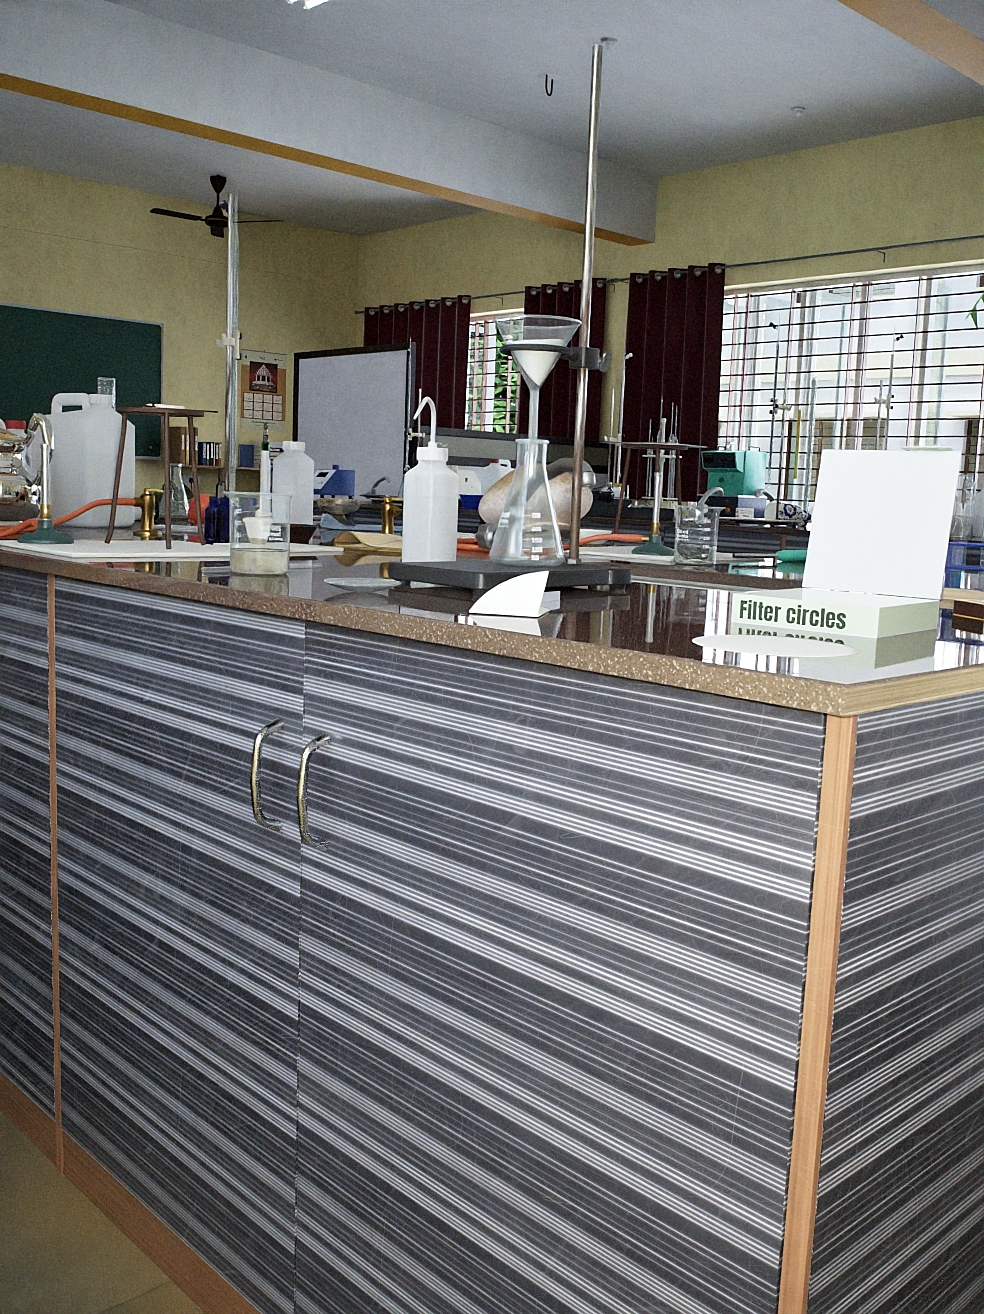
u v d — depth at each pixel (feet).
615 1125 3.145
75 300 34.156
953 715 2.907
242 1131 4.514
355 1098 3.976
